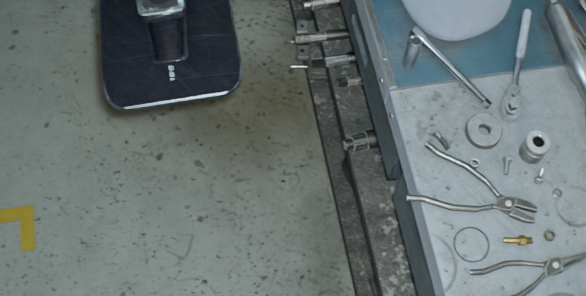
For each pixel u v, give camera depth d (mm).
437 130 966
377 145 1492
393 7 1071
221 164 1939
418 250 1077
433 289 1022
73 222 1854
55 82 2048
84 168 1926
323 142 1864
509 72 1029
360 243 1740
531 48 1044
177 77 954
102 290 1773
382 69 1028
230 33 988
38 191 1892
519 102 988
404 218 1137
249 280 1795
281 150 1961
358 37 1287
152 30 932
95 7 2173
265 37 2130
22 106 2010
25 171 1918
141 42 979
